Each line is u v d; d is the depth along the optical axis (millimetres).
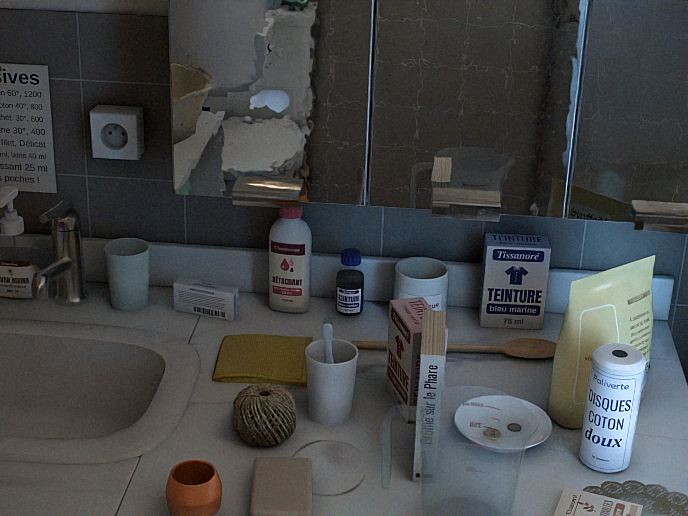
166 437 1501
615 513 1370
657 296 1810
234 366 1646
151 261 1862
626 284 1527
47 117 1794
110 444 1470
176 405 1557
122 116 1743
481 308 1780
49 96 1780
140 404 1724
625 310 1520
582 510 1373
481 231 1812
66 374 1735
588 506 1379
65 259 1770
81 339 1713
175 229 1856
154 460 1459
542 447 1510
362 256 1837
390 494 1412
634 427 1448
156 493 1399
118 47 1743
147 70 1754
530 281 1757
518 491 1425
